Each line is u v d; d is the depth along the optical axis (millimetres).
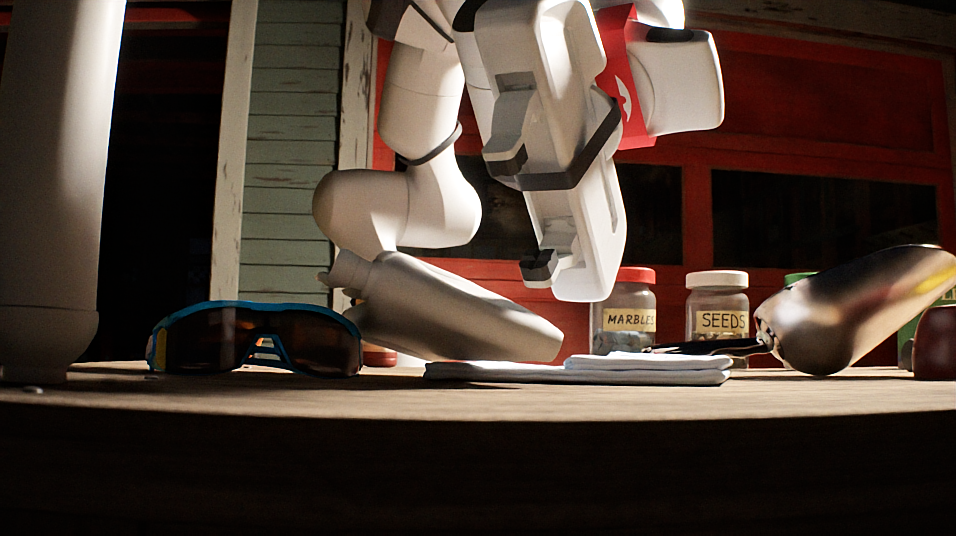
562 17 439
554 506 239
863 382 496
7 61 302
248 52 2751
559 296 518
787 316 625
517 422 241
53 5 301
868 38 3095
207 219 9715
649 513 242
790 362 652
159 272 9584
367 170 1164
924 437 254
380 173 1164
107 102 323
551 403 306
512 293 2903
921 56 3183
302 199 2746
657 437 244
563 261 465
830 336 609
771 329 645
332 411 243
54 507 223
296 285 2712
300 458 232
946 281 623
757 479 246
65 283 299
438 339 511
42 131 296
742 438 247
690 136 3038
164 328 489
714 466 245
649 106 519
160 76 4547
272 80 2776
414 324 466
